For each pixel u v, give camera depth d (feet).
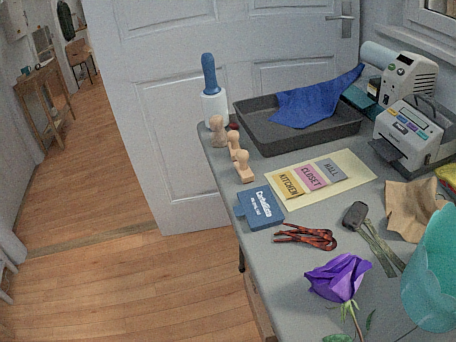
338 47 3.148
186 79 3.235
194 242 4.773
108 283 4.230
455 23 1.836
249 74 3.280
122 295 4.046
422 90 2.032
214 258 4.481
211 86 2.392
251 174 2.018
